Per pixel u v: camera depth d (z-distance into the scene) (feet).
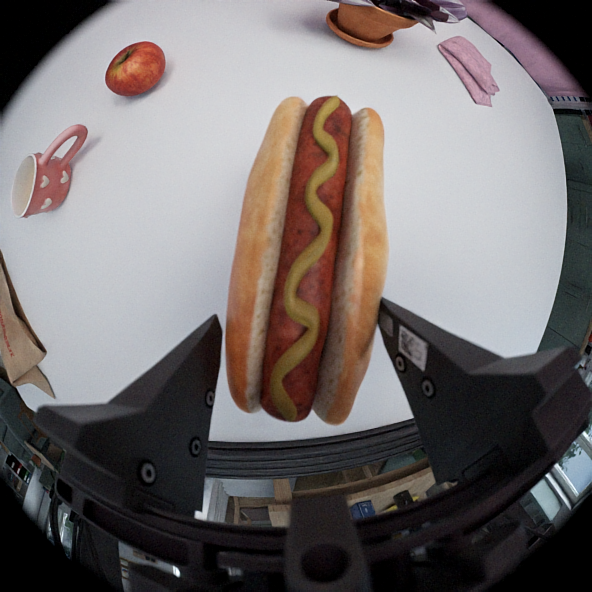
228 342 0.293
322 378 0.297
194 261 0.682
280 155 0.253
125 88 0.317
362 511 1.913
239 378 0.277
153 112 0.470
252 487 3.127
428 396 0.207
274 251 0.271
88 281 0.617
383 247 0.280
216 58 0.430
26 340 0.553
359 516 1.863
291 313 0.252
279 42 0.436
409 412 1.146
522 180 0.759
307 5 0.339
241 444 0.985
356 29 0.364
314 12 0.365
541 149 0.692
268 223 0.257
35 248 0.488
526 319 1.158
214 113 0.524
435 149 0.663
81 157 0.444
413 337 0.229
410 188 0.708
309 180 0.248
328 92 0.549
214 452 0.906
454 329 0.977
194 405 0.222
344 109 0.250
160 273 0.673
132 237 0.612
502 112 0.594
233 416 0.929
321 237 0.247
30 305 0.552
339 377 0.272
